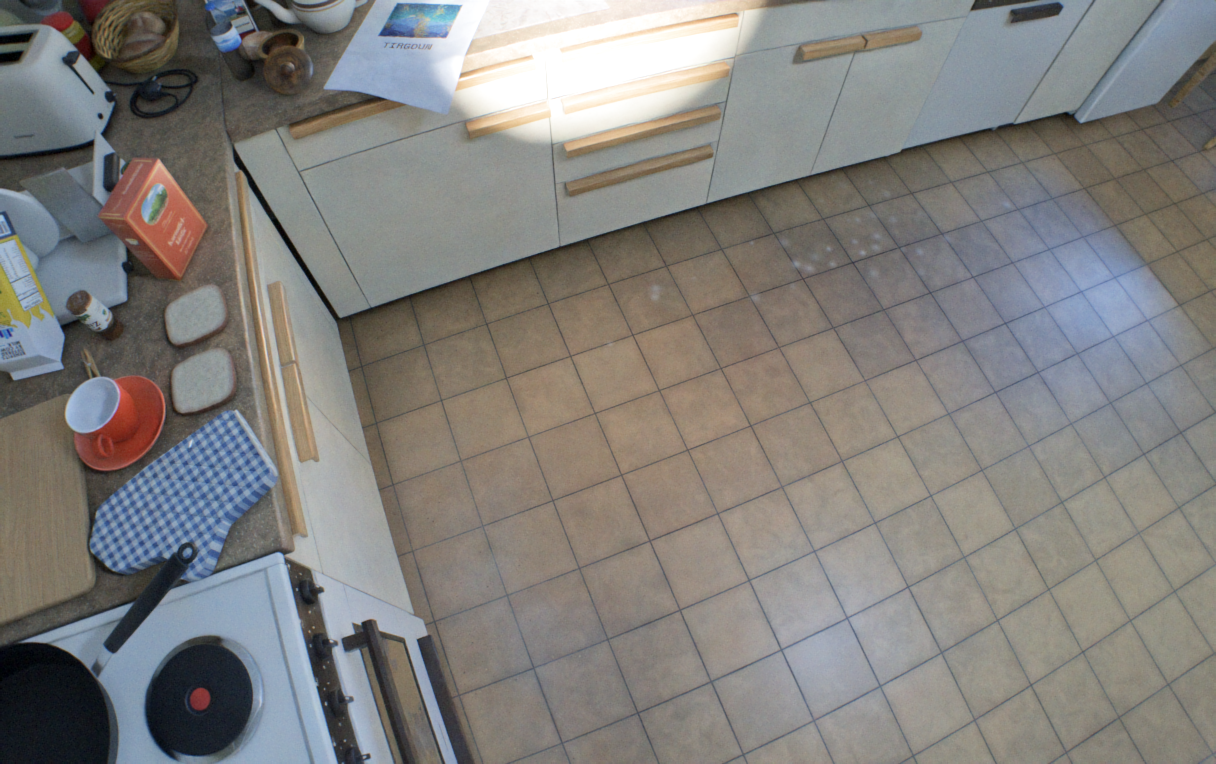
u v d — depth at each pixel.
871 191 2.326
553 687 1.601
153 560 0.835
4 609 0.796
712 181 2.047
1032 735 1.547
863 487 1.845
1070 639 1.656
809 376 1.992
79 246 1.050
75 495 0.871
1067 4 1.855
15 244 0.904
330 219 1.575
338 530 1.217
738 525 1.792
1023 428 1.934
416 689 1.296
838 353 2.029
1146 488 1.853
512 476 1.837
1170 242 2.299
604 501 1.813
